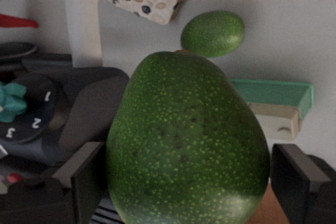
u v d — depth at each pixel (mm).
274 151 125
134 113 115
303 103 369
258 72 410
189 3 387
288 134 346
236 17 339
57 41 542
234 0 360
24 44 561
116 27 463
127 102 121
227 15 337
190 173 101
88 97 269
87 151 118
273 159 126
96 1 289
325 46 350
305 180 92
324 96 392
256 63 402
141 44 464
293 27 351
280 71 395
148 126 109
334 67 362
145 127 109
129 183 108
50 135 252
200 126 106
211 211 103
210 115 109
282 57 381
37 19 526
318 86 386
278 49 376
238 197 105
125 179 109
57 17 503
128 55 491
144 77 122
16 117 261
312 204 90
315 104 405
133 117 114
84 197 103
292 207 102
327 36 342
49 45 558
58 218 64
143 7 401
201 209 103
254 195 110
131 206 109
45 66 413
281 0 338
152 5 395
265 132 365
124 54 493
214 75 123
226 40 337
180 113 108
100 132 287
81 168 102
